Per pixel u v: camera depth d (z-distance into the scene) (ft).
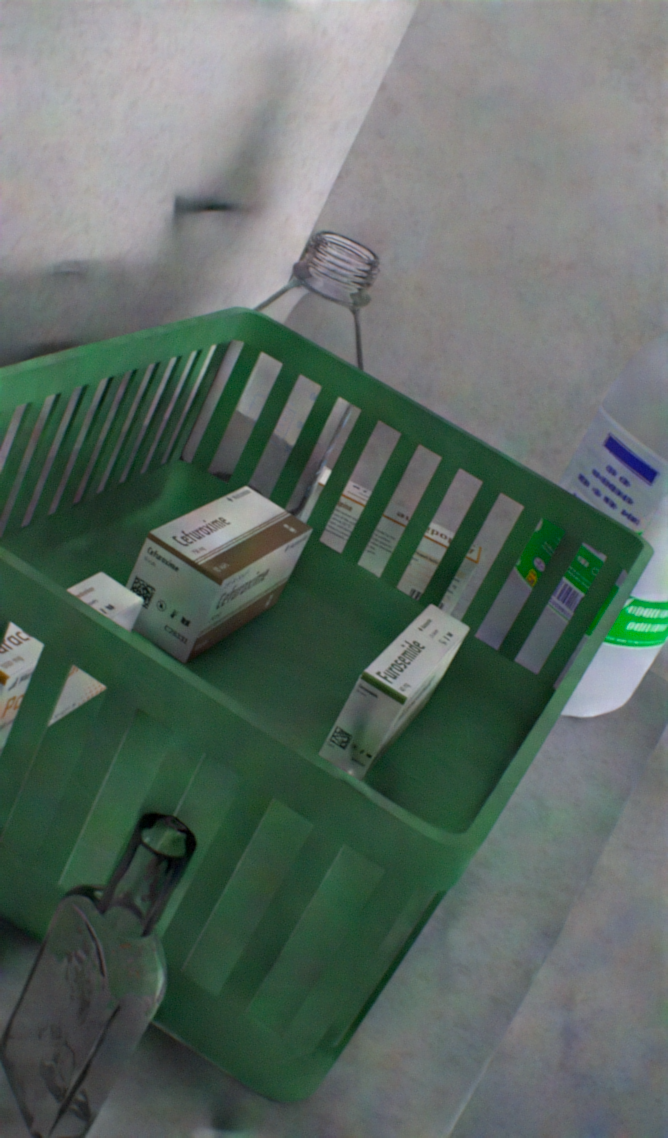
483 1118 3.817
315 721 2.265
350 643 2.541
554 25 3.005
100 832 1.802
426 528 2.537
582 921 3.539
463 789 2.280
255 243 3.109
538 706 2.545
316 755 1.389
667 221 3.024
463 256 3.230
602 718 2.746
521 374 3.248
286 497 2.622
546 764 2.491
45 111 2.095
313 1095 1.573
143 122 2.376
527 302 3.198
